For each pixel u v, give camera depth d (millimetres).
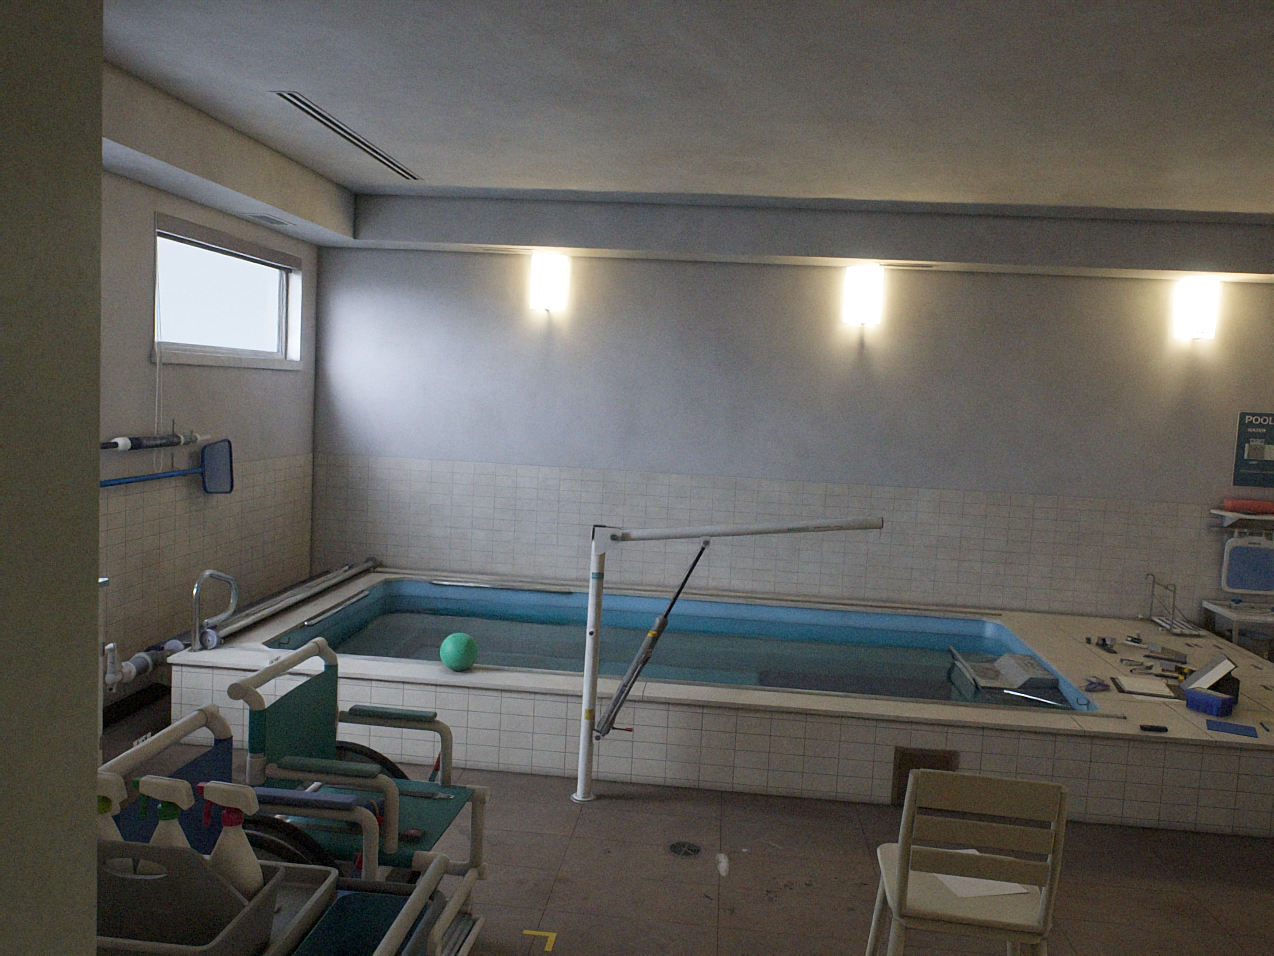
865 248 6580
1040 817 2645
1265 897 3931
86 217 602
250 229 6335
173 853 1596
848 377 7070
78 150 590
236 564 6401
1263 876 4112
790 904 3691
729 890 3774
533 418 7307
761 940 3436
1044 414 6962
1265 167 4908
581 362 7242
